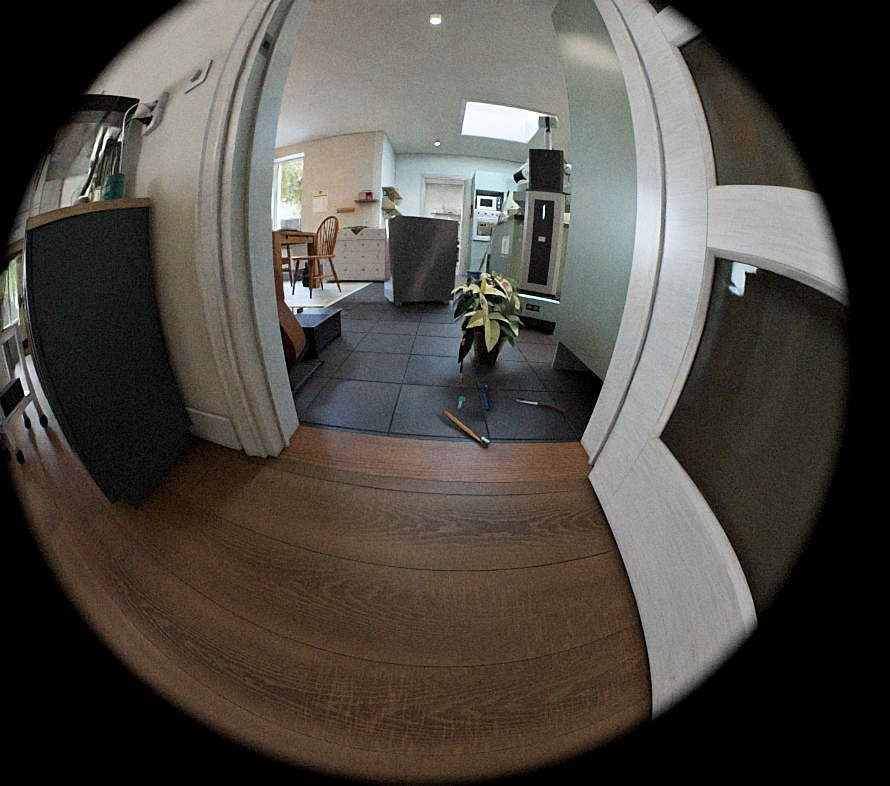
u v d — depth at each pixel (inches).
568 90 26.11
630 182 20.36
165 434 18.38
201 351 19.36
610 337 28.59
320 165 141.38
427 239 83.84
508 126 126.53
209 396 21.49
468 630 10.25
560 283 88.96
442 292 93.79
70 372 6.89
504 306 40.95
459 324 72.12
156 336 17.49
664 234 13.86
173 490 16.08
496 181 161.43
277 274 29.97
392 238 81.81
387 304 92.69
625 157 19.68
